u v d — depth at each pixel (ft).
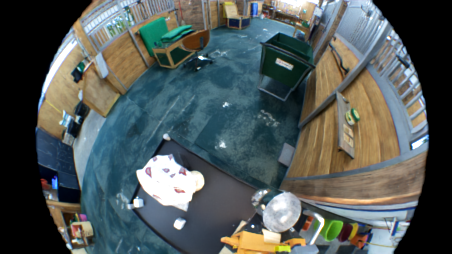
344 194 1.108
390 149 0.430
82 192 2.602
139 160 4.082
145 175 0.994
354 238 2.111
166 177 0.964
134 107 5.093
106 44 1.901
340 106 1.615
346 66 1.671
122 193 3.434
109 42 2.007
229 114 4.925
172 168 1.218
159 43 4.328
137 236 2.744
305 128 4.262
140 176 0.991
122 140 4.366
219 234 1.136
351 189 1.005
